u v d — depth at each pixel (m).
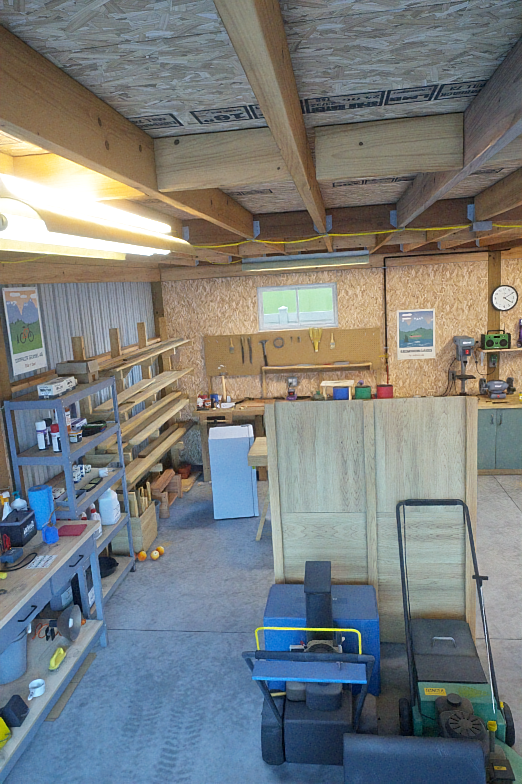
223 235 3.372
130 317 6.537
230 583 4.591
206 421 6.666
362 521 3.598
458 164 1.470
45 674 3.317
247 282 7.105
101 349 5.729
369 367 7.059
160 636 3.948
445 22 0.926
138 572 4.864
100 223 1.471
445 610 3.639
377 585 3.624
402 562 3.274
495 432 6.469
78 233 1.291
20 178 1.626
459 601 3.615
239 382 7.362
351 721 2.625
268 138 1.475
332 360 7.107
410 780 1.729
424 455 3.464
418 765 1.726
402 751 1.740
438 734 2.652
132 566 4.909
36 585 2.975
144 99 1.209
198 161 1.509
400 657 3.578
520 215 3.141
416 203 2.373
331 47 0.997
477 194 3.070
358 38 0.967
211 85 1.149
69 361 4.506
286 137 1.041
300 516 3.644
